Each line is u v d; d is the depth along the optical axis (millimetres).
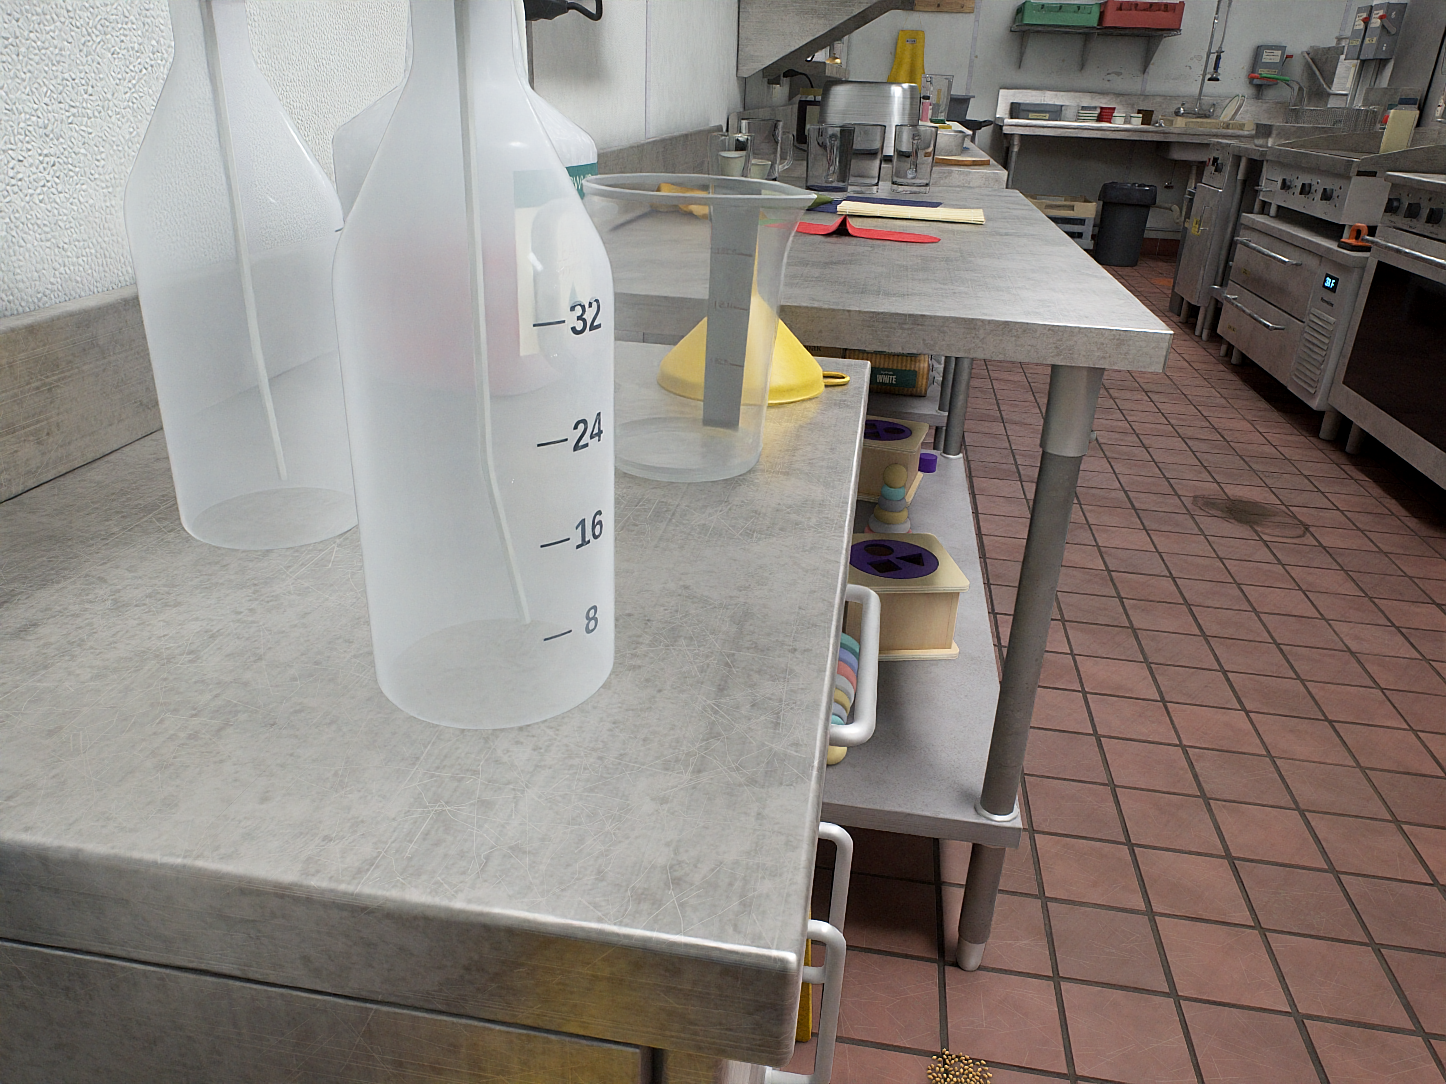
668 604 433
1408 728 1983
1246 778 1815
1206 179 5177
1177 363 4641
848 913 1481
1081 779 1793
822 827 686
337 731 342
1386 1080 1263
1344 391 3425
